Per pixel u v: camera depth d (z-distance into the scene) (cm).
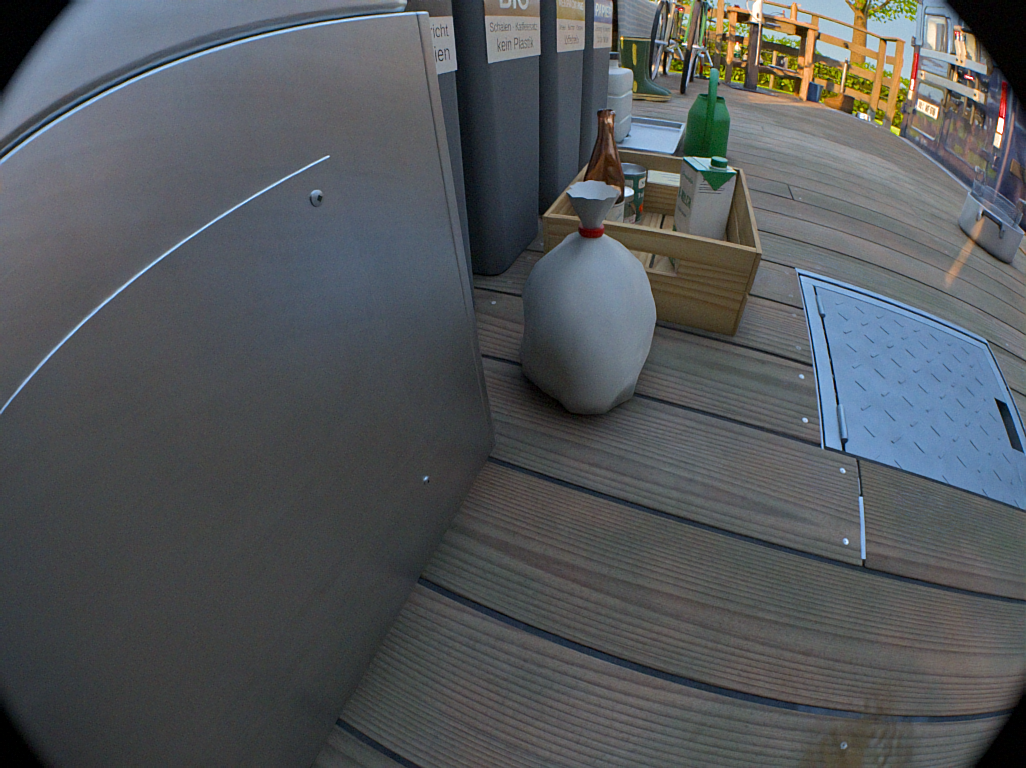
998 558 27.4
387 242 21.6
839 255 73.2
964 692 19.5
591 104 88.0
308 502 20.8
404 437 28.5
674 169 75.3
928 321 58.0
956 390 46.2
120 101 7.3
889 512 35.5
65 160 6.5
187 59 8.6
